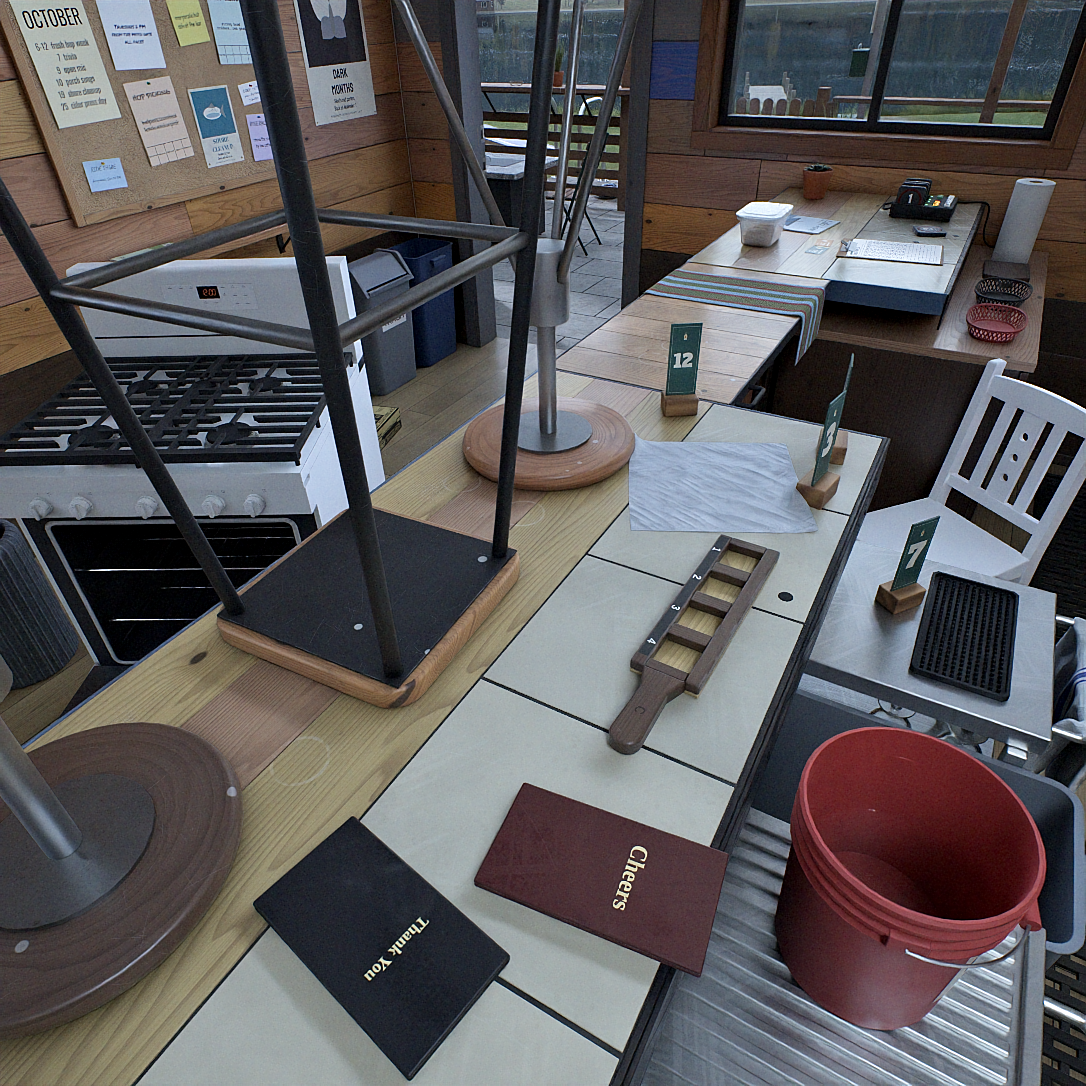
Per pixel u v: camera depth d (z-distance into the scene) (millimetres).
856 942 742
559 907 712
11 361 2706
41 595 2360
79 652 2539
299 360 2162
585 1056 622
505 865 748
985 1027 840
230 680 981
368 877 742
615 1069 615
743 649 999
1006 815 771
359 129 3811
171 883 720
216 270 2012
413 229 924
